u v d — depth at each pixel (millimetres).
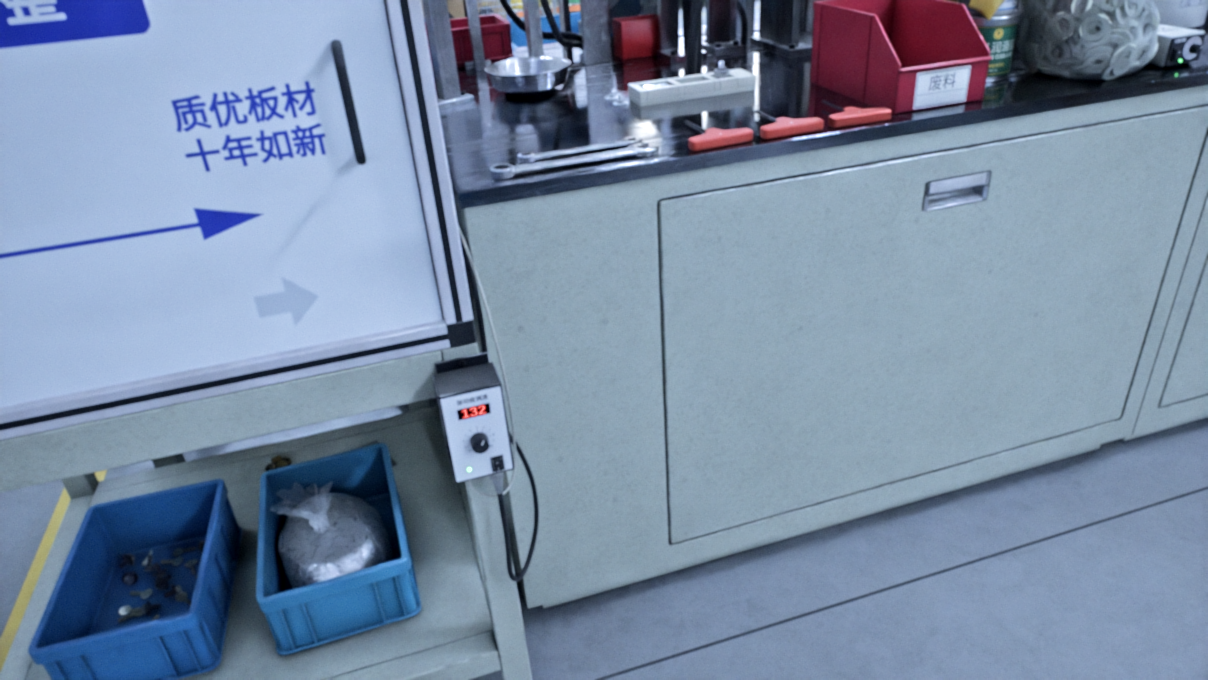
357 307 856
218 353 833
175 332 810
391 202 817
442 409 869
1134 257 1397
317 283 831
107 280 769
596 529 1305
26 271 744
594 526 1300
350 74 751
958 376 1399
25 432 798
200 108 726
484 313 1069
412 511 1401
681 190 1075
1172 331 1520
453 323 886
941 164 1184
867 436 1398
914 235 1229
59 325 774
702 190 1084
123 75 697
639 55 1618
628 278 1111
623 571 1367
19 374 783
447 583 1252
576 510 1273
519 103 1353
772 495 1393
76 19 669
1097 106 1223
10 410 786
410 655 1139
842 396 1336
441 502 1417
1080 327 1437
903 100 1154
